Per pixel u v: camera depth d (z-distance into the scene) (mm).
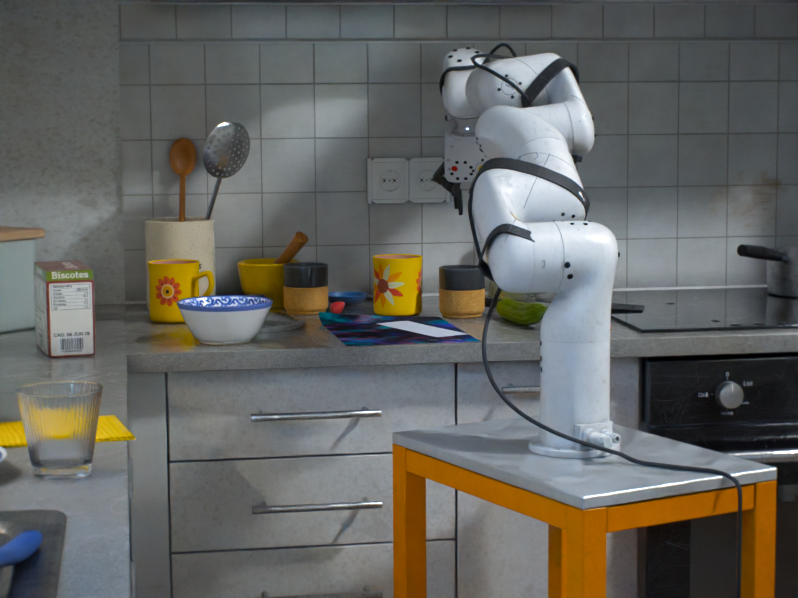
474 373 2703
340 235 3222
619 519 2128
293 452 2671
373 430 2688
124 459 1836
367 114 3203
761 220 3351
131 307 3124
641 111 3286
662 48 3278
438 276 3261
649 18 3267
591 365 2315
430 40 3201
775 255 3095
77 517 1588
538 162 2405
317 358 2619
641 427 2779
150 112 3139
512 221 2298
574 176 2395
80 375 2381
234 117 3164
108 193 3153
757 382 2738
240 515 2670
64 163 3134
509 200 2337
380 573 2717
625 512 2132
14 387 2288
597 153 3282
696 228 3331
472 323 2881
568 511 2124
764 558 2254
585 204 2384
